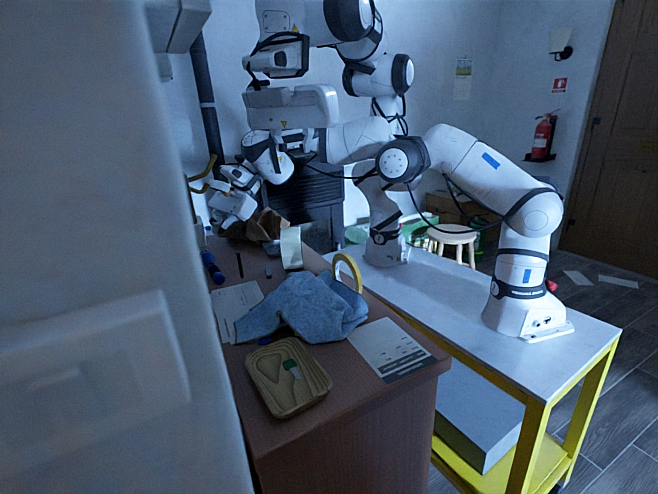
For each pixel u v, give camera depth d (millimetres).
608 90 2340
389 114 1046
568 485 1135
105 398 200
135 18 180
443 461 1028
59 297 202
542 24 2552
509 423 1013
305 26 610
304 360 551
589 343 804
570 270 2543
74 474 240
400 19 2413
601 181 2510
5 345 175
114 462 253
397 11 2380
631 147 2299
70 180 186
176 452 277
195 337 254
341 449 507
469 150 755
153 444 264
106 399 200
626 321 1940
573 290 2278
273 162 936
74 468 239
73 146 182
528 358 767
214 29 1880
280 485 465
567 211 2757
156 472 273
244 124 2120
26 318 197
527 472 744
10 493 223
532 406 688
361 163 1177
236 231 1086
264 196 1679
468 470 987
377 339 605
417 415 583
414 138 771
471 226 2654
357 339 607
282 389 501
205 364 266
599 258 2630
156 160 204
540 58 2621
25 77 165
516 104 2870
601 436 1292
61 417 189
